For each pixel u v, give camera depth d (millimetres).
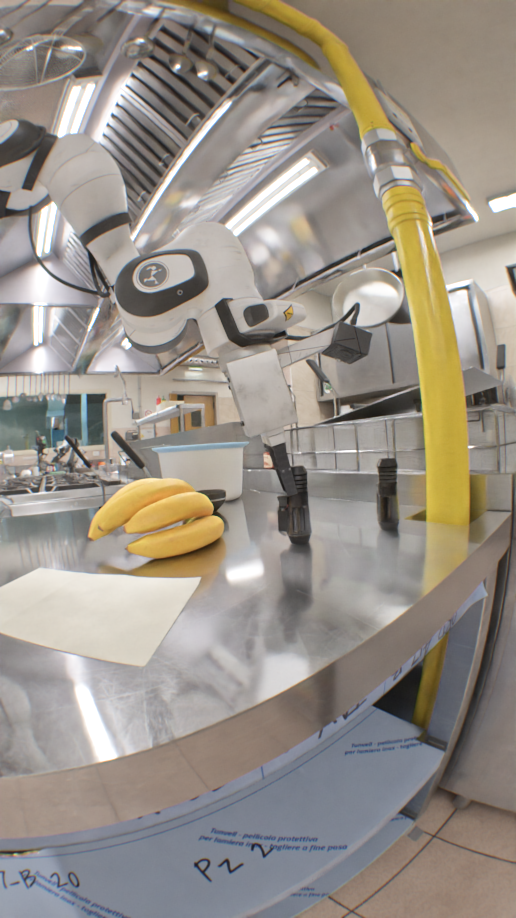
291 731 148
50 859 117
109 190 326
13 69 277
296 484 416
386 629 201
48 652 163
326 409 3991
